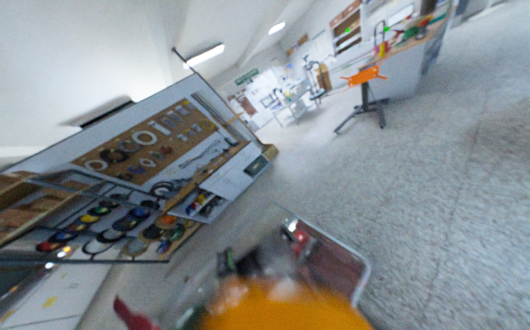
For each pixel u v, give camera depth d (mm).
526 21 1688
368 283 717
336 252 613
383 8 3149
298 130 2920
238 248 1344
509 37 1626
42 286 1826
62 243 1195
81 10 925
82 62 1248
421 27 1226
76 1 872
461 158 930
